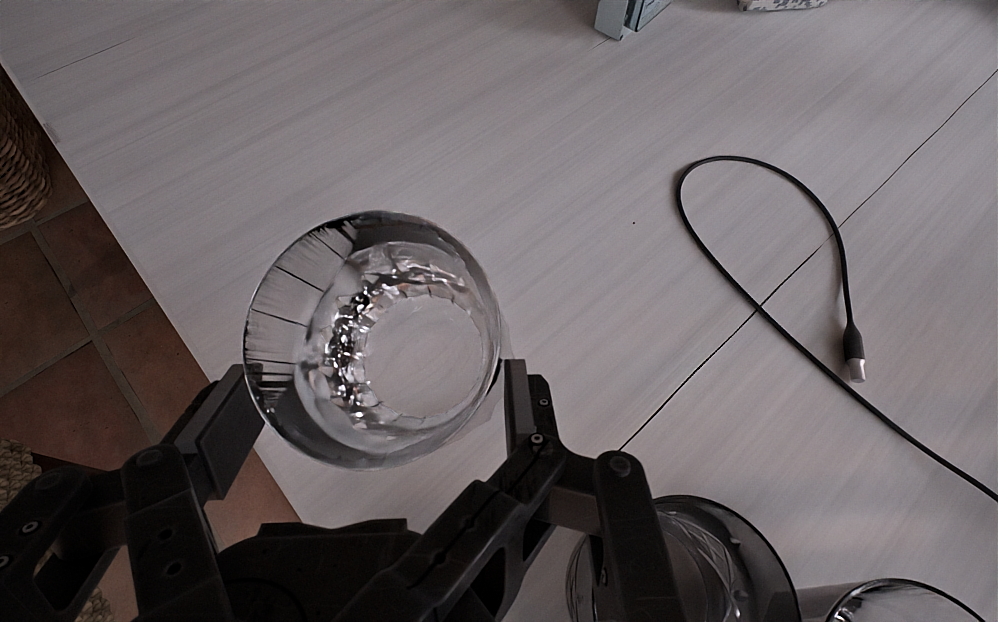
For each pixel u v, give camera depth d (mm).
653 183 409
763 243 385
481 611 91
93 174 398
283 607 90
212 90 445
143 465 115
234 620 84
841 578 281
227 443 139
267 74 456
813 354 343
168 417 1073
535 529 126
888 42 503
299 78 455
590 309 354
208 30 482
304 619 88
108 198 387
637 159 421
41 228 1285
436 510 291
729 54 488
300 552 99
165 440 131
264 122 429
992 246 390
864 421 322
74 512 110
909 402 329
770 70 478
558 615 269
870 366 340
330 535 103
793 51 492
